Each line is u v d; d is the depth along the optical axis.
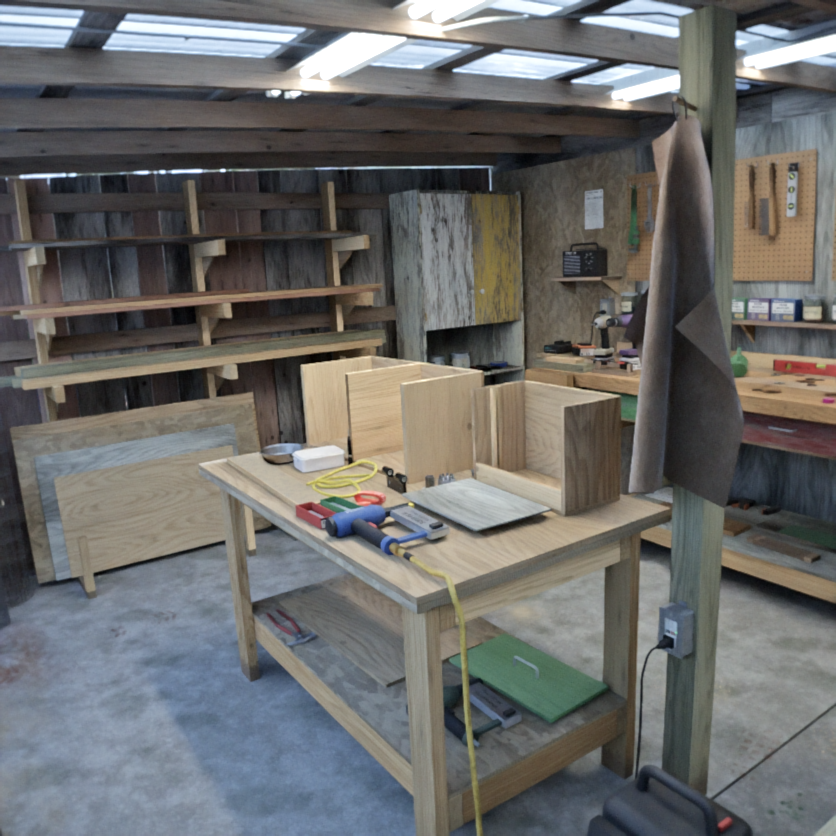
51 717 2.425
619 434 1.887
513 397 2.156
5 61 1.745
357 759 2.162
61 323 3.552
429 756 1.590
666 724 1.901
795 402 2.651
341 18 1.605
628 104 2.982
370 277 4.494
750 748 2.100
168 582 3.500
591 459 1.846
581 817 1.880
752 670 2.502
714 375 1.621
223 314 3.522
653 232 3.868
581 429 1.810
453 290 4.444
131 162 3.583
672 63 2.235
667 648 1.800
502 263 4.628
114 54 1.884
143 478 3.682
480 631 2.368
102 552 3.583
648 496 3.725
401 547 1.616
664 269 1.582
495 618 2.993
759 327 3.478
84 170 3.468
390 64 2.434
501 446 2.145
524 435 2.202
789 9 1.992
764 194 3.321
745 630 2.774
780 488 3.518
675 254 1.607
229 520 2.492
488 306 4.615
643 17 2.088
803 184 3.162
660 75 2.736
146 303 3.380
